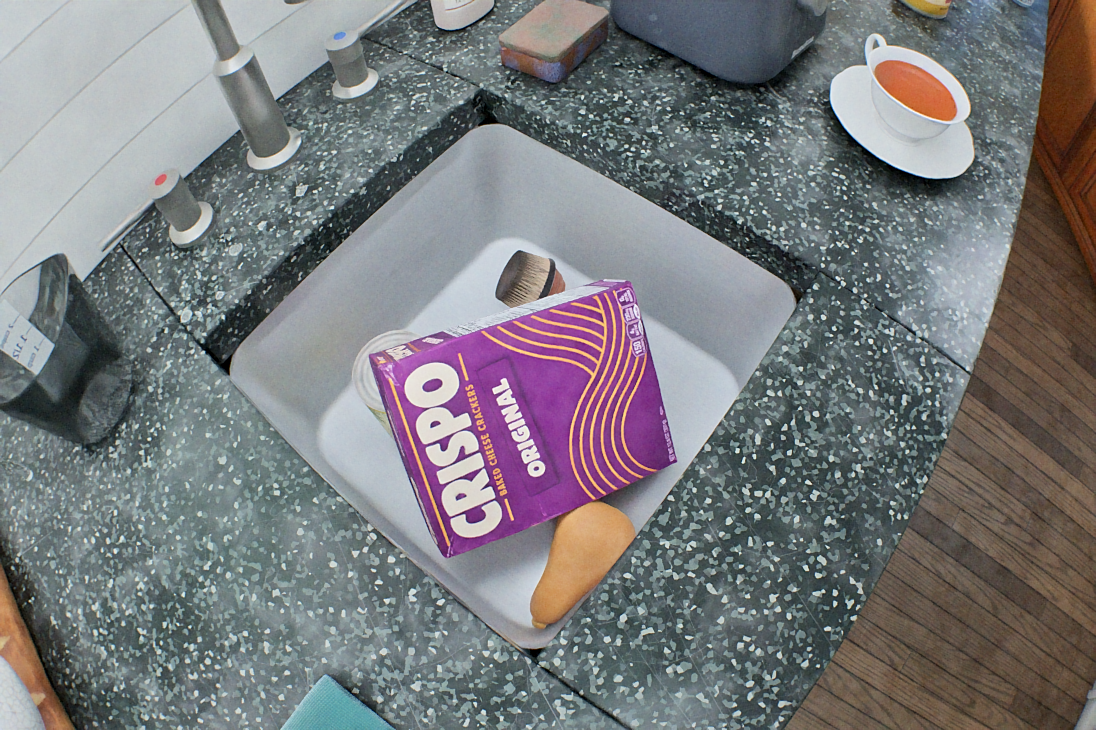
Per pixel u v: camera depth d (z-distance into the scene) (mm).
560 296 524
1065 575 1075
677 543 348
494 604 524
